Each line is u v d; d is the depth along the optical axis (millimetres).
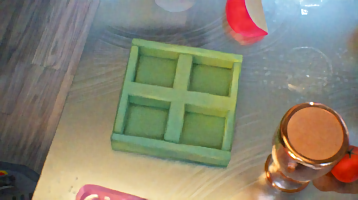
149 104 1008
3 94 1955
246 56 1075
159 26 1095
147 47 1030
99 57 1060
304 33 1103
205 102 984
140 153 983
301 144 799
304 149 796
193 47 1031
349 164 928
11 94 1956
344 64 1078
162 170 972
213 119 1012
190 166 977
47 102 1949
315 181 976
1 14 2092
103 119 1007
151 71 1048
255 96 1040
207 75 1050
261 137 1006
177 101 983
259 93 1043
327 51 1088
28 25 2077
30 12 2101
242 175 974
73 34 2069
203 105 982
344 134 807
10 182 1535
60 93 1966
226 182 968
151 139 951
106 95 1028
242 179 971
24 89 1966
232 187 965
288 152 795
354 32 1109
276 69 1066
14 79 1981
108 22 1094
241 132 1008
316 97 1045
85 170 966
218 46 1082
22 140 1886
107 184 957
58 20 2092
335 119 818
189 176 969
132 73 1004
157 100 987
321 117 818
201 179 968
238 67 1017
